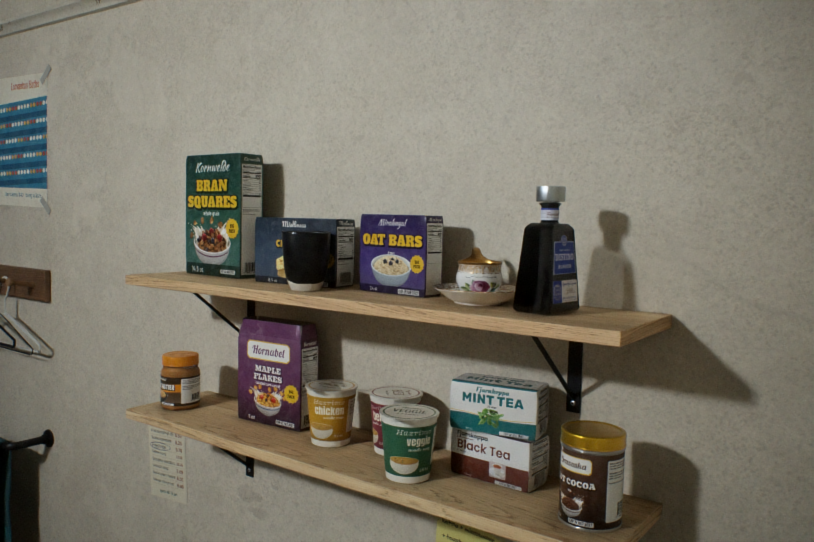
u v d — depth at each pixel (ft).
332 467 3.799
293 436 4.310
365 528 4.529
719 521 3.272
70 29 6.269
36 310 6.841
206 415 4.713
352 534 4.596
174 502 5.694
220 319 5.263
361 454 4.014
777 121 3.059
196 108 5.314
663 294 3.374
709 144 3.224
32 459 7.019
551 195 3.229
